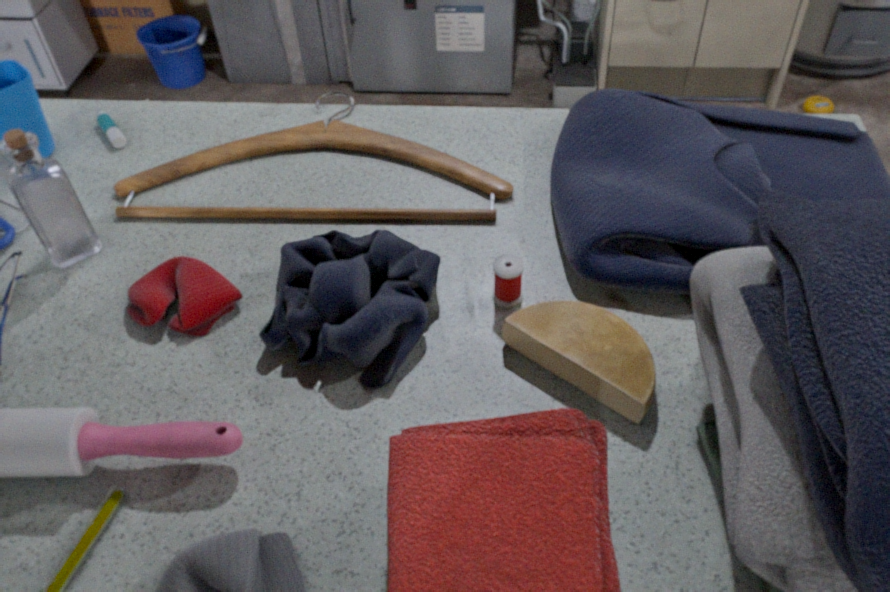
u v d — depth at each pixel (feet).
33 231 2.667
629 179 2.555
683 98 8.305
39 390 2.193
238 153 2.879
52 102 3.228
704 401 2.084
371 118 3.061
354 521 1.882
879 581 1.209
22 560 1.845
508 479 1.646
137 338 2.314
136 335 2.322
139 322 2.316
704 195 2.476
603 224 2.352
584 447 1.680
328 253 2.405
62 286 2.477
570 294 2.371
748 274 1.835
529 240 2.544
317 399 2.136
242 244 2.582
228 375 2.205
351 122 3.048
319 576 1.791
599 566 1.504
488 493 1.629
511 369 2.182
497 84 8.367
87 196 2.789
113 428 1.962
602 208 2.404
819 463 1.390
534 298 2.366
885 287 1.418
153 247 2.589
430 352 2.235
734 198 2.471
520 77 8.724
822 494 1.363
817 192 2.618
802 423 1.437
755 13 7.351
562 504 1.597
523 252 2.506
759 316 1.577
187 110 3.149
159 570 1.815
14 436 1.893
